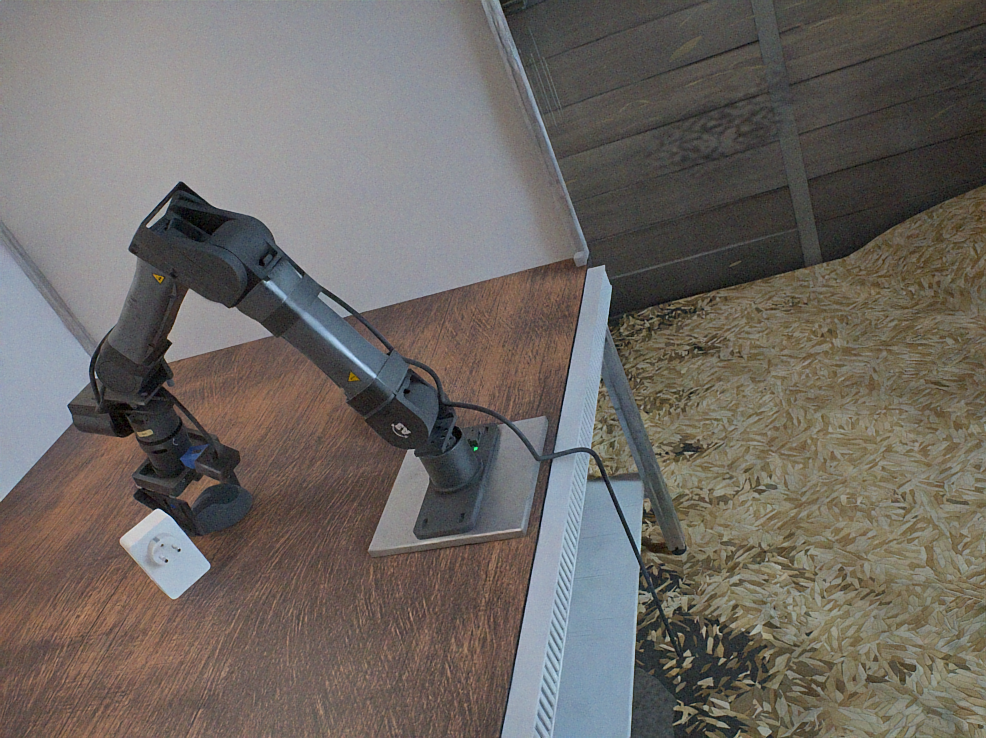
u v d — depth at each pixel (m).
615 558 1.528
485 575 0.891
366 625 0.897
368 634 0.885
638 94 2.255
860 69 2.142
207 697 0.898
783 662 1.486
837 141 2.259
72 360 1.713
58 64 1.383
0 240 1.606
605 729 1.257
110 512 1.317
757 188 2.366
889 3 2.045
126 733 0.900
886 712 1.346
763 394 2.092
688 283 2.575
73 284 1.668
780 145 2.285
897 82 2.149
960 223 2.208
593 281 1.346
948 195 2.307
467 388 1.217
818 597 1.566
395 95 1.317
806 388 2.051
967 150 2.228
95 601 1.129
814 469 1.826
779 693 1.442
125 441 1.513
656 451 2.071
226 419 1.431
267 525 1.123
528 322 1.310
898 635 1.445
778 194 2.368
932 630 1.429
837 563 1.611
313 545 1.048
